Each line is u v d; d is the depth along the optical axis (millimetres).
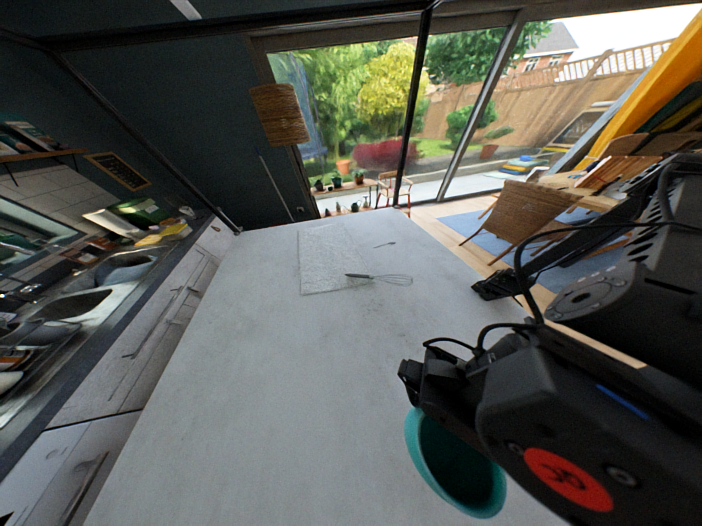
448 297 643
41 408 409
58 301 723
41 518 377
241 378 506
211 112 1327
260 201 2057
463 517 299
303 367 511
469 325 554
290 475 355
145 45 1028
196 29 514
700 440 72
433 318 585
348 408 428
